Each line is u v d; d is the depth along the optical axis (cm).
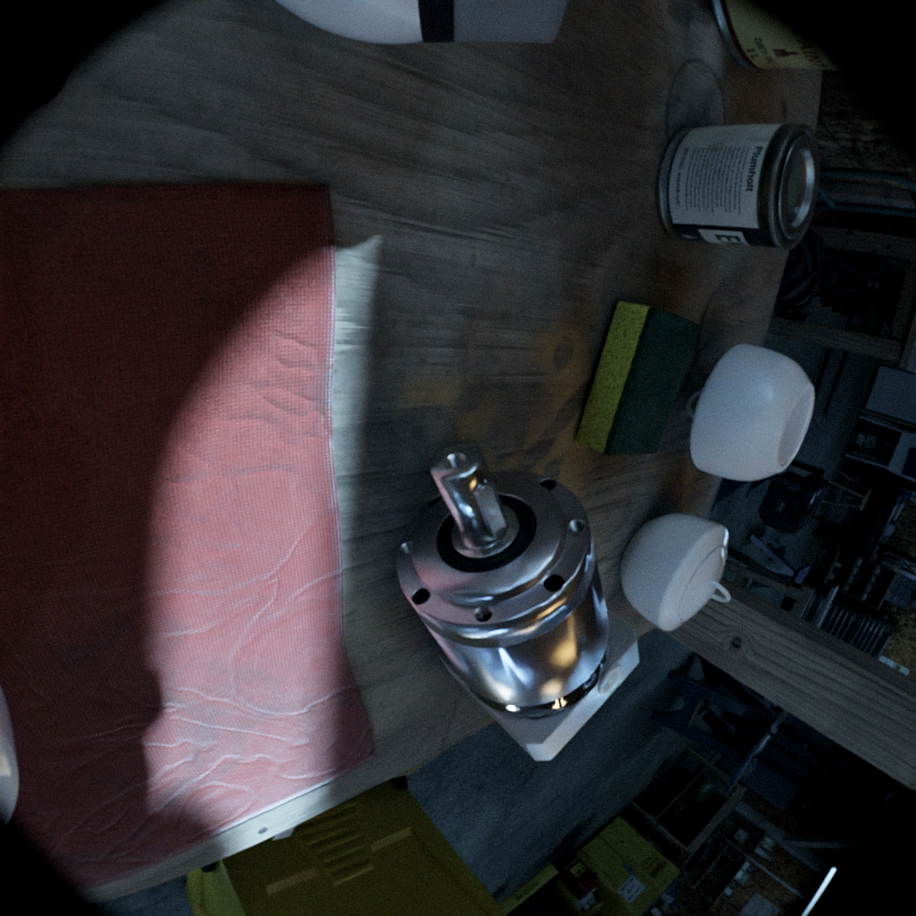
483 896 153.3
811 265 129.5
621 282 32.0
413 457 26.9
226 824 28.4
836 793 644.7
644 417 33.9
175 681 22.8
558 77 23.1
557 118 24.1
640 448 35.4
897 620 571.9
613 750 420.6
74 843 22.1
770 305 47.8
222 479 20.7
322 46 16.5
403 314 23.2
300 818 32.9
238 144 16.4
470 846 313.0
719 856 541.6
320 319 20.7
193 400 18.8
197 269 17.1
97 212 14.5
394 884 151.5
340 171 18.9
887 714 40.1
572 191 26.6
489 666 24.4
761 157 25.2
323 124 17.8
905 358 187.3
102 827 22.9
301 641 26.7
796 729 703.0
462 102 20.8
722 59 30.0
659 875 474.1
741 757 404.5
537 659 23.9
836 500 569.8
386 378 24.0
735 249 39.6
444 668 36.3
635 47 25.2
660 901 478.6
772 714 381.9
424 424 26.5
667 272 34.8
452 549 24.8
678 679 422.8
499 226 24.6
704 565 42.4
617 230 29.9
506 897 423.7
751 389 35.1
